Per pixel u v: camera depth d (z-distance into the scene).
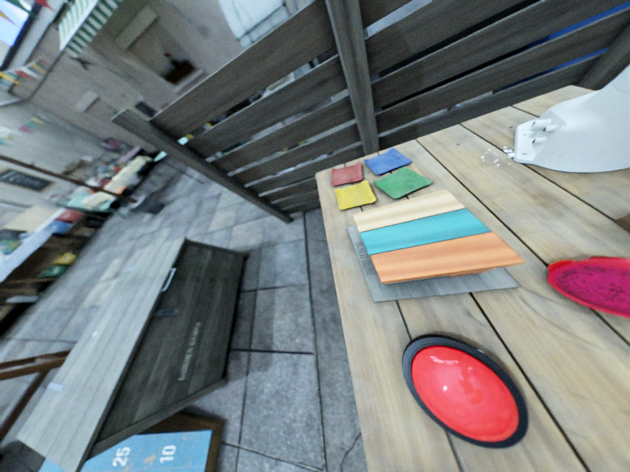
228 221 1.992
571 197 0.280
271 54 0.516
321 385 0.816
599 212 0.260
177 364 0.832
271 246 1.474
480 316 0.247
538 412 0.188
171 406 0.758
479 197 0.339
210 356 0.971
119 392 0.652
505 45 0.537
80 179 4.265
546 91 0.679
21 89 4.080
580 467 0.164
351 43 0.466
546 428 0.181
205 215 2.321
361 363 0.272
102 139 5.411
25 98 4.253
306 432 0.747
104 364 0.723
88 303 2.288
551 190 0.297
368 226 0.263
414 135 0.829
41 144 4.269
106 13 2.765
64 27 3.088
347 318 0.316
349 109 0.688
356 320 0.308
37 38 3.342
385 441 0.220
